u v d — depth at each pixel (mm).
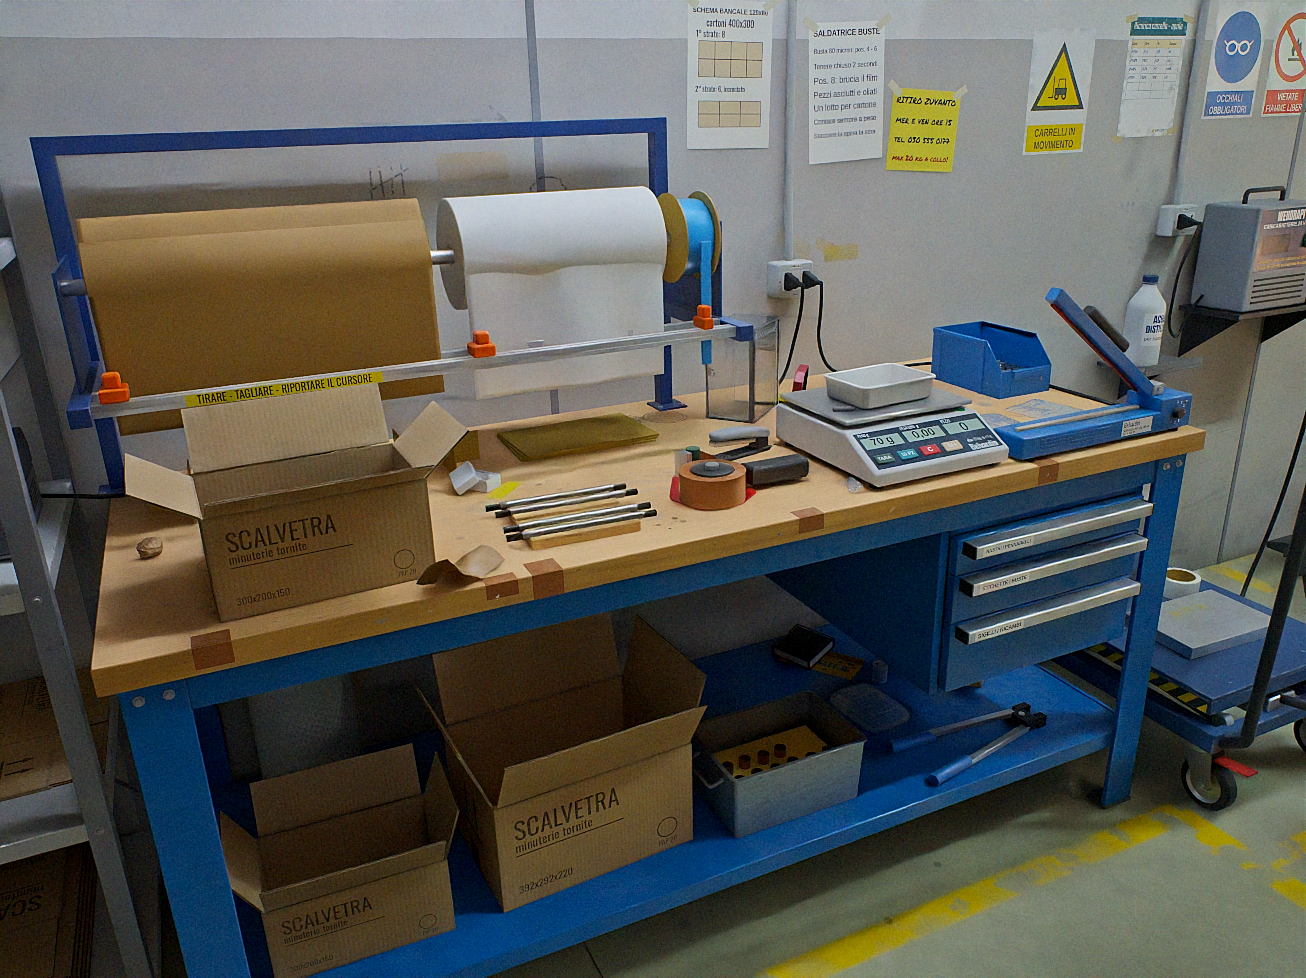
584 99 2079
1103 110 2669
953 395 1928
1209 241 2914
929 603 1918
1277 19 2833
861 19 2289
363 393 1570
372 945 1698
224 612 1348
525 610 1505
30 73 1676
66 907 1781
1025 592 1965
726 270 2341
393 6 1875
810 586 2307
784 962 1921
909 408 1853
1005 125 2549
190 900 1418
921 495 1743
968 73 2455
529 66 2010
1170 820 2268
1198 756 2277
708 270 1902
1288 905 2019
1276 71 2892
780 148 2303
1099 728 2266
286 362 1644
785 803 1976
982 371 2299
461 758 1682
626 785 1835
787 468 1773
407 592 1425
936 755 2189
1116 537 2030
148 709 1310
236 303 1585
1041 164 2637
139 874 2026
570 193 1833
